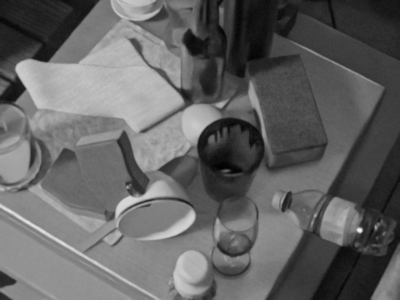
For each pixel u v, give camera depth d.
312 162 1.157
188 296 1.026
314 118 1.137
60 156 1.112
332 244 1.210
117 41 1.225
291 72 1.171
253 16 1.093
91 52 1.228
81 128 1.165
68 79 1.199
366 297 1.591
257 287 1.066
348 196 1.248
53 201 1.109
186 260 0.995
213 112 1.116
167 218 1.100
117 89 1.189
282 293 1.171
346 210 1.044
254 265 1.081
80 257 1.083
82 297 1.157
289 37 1.387
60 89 1.191
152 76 1.198
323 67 1.236
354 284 1.604
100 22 1.261
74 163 1.105
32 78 1.189
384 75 1.358
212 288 1.052
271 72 1.170
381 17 1.925
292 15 1.334
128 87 1.192
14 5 1.552
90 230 1.091
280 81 1.163
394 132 1.305
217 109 1.124
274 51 1.246
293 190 1.136
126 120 1.158
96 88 1.188
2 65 1.484
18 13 1.543
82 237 1.091
